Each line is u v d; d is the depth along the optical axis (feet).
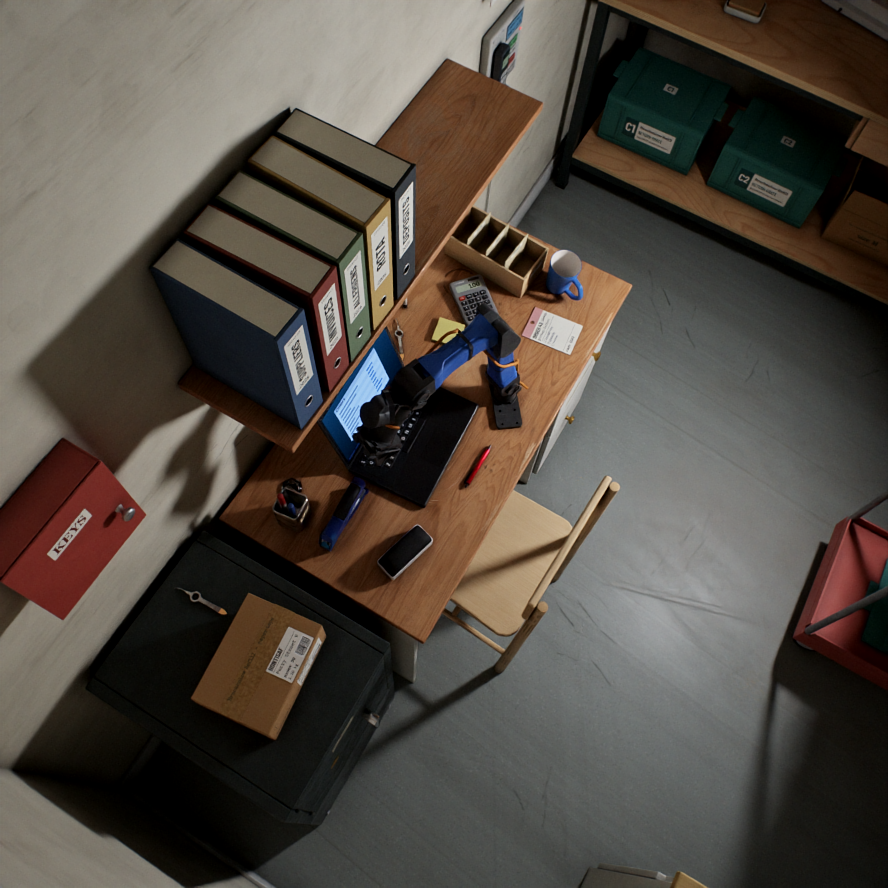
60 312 3.892
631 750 8.401
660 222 11.299
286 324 4.188
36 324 3.784
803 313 10.783
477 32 6.787
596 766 8.320
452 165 6.019
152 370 4.843
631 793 8.232
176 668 5.968
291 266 4.336
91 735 6.626
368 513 6.744
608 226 11.226
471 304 7.604
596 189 11.487
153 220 4.184
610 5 8.824
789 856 8.063
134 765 7.797
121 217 3.956
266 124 4.679
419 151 6.058
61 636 5.405
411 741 8.322
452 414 7.111
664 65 10.631
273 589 6.243
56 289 3.792
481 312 5.822
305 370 4.650
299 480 6.835
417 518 6.748
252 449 6.740
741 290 10.887
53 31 3.078
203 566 6.290
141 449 5.167
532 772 8.263
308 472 6.869
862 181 10.348
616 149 10.934
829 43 8.648
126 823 6.428
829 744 8.529
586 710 8.540
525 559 7.612
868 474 9.852
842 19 8.826
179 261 4.311
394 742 8.310
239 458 6.593
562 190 11.449
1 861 3.744
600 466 9.711
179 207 4.325
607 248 11.069
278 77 4.563
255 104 4.491
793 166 10.016
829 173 10.001
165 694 5.890
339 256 4.385
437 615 6.421
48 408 4.156
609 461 9.744
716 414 10.086
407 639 6.755
